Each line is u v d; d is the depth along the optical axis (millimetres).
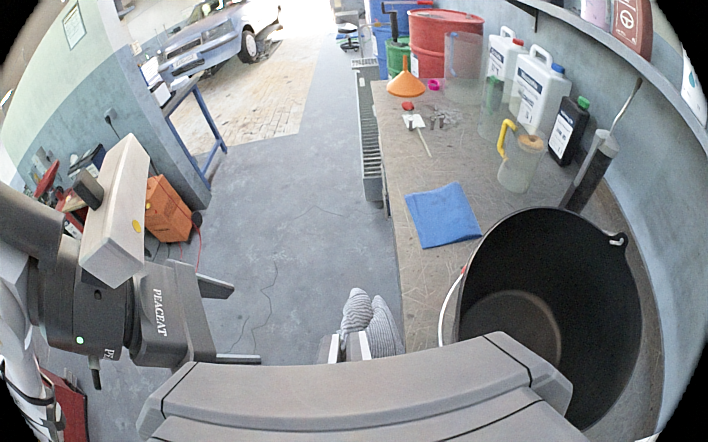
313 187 2014
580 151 627
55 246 82
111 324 115
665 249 273
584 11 266
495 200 621
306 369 60
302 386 52
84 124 1200
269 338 1371
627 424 168
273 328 1405
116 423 948
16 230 54
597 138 346
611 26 273
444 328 464
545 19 574
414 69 1246
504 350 52
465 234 557
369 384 51
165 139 1521
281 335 1376
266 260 1684
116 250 76
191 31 2883
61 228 90
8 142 857
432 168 714
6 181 1619
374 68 1689
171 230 1682
